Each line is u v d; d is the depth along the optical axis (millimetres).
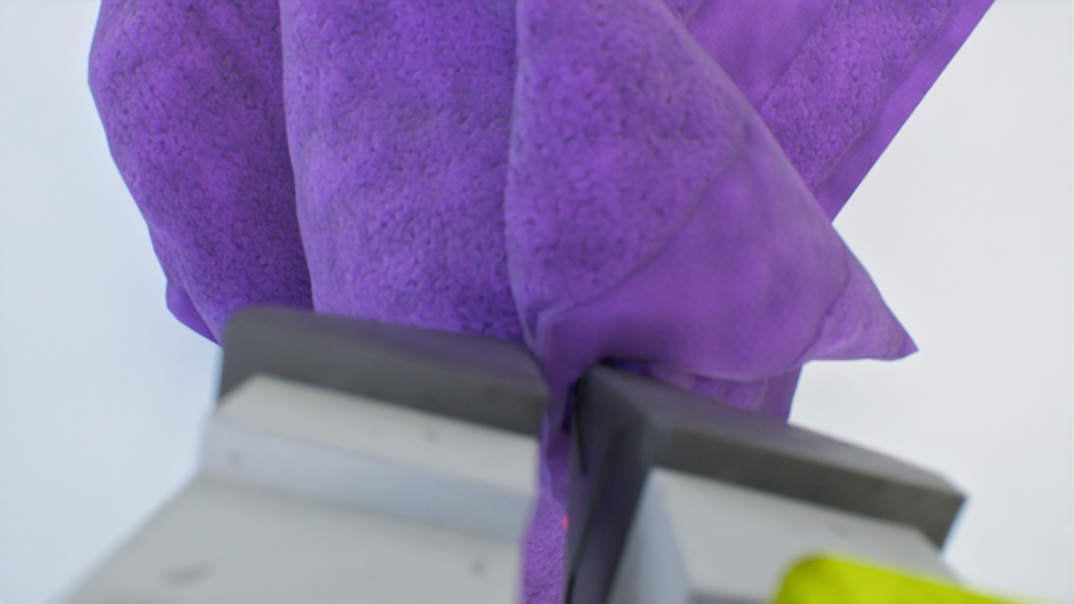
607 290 92
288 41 131
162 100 135
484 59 125
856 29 164
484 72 125
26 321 175
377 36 124
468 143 119
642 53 92
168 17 135
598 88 90
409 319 114
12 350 176
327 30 125
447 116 123
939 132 172
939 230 176
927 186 174
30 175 169
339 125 125
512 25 124
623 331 92
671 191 93
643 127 92
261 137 149
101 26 137
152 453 181
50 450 180
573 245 93
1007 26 168
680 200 93
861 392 182
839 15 163
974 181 174
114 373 177
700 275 93
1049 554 190
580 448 86
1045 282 178
